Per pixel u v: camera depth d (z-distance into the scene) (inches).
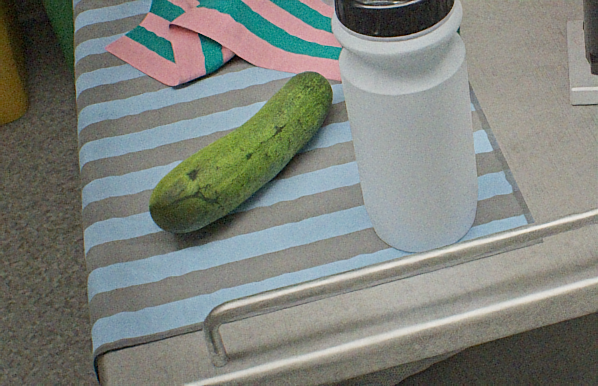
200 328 29.23
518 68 36.35
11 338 74.29
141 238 31.63
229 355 28.61
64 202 83.68
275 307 29.67
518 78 36.00
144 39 38.33
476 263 30.54
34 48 97.97
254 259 30.92
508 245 28.80
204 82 36.55
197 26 36.88
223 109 35.53
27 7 100.74
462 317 29.29
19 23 97.31
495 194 32.32
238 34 36.93
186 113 35.48
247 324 29.33
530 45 37.17
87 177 33.50
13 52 88.64
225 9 36.97
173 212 30.27
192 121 35.19
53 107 91.88
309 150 33.98
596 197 32.11
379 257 30.80
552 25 37.89
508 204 32.02
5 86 88.49
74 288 77.42
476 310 29.41
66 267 78.88
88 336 74.28
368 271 28.08
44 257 79.65
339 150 33.92
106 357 28.67
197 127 34.97
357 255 30.88
